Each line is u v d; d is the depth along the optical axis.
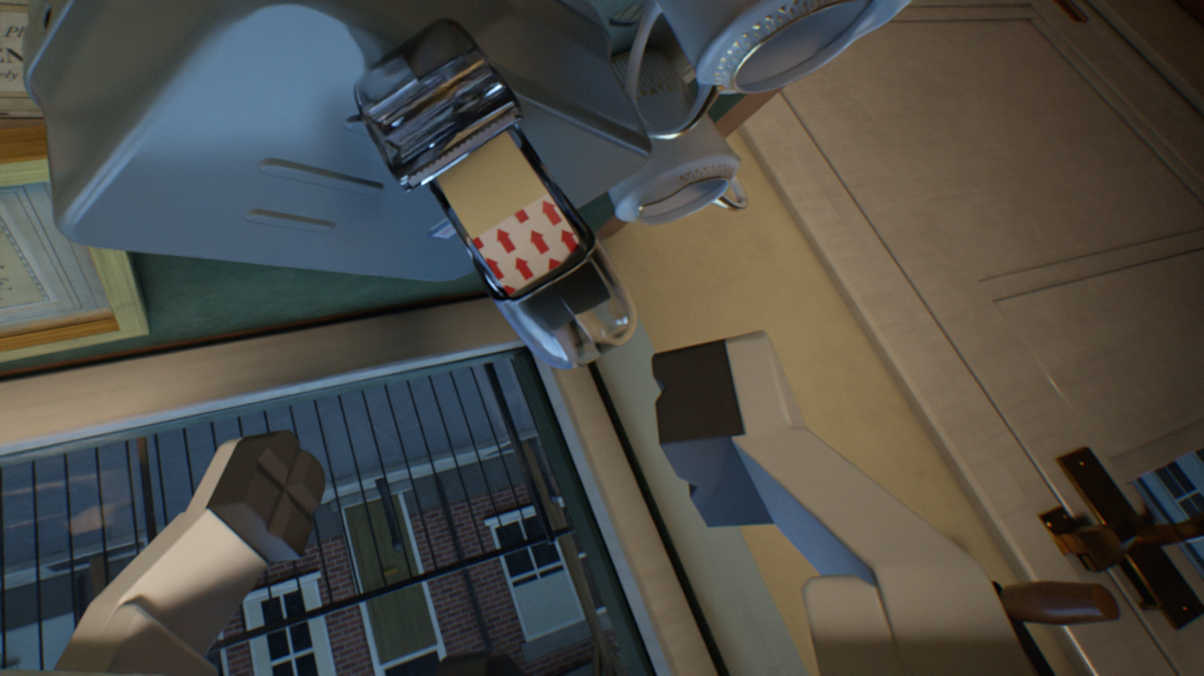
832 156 0.931
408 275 0.299
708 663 0.651
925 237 0.894
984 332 0.830
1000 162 1.055
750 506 0.084
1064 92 1.224
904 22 1.204
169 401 0.645
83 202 0.183
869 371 0.744
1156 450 0.821
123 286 0.474
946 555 0.057
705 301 0.735
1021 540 0.663
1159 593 0.674
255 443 0.127
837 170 0.920
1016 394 0.791
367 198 0.224
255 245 0.232
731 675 0.638
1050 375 0.822
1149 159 1.180
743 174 0.857
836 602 0.058
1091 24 1.372
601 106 0.233
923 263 0.866
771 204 0.842
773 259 0.794
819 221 0.824
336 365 0.706
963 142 1.057
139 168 0.175
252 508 0.117
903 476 0.685
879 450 0.694
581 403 0.758
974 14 1.275
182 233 0.211
